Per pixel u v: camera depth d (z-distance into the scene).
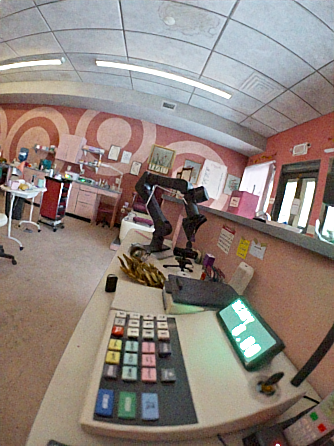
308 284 0.330
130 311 0.321
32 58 1.864
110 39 1.639
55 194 2.494
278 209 2.929
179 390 0.154
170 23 1.263
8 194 2.182
